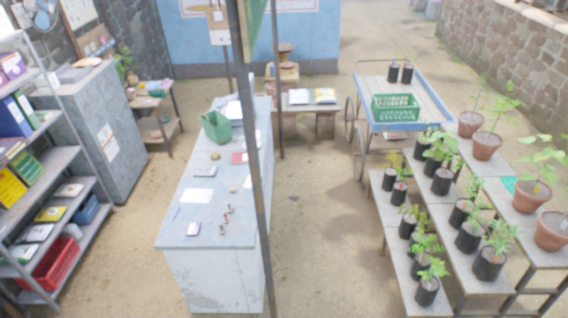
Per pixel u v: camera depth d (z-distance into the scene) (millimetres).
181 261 2115
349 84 5604
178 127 4754
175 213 2189
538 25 4197
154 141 4034
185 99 5459
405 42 7147
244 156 2631
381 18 8708
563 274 2634
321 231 3109
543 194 1908
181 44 5712
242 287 2285
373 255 2871
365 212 3271
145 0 4949
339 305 2526
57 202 2862
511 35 4728
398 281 2269
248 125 1353
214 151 2734
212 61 5887
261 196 1613
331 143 4244
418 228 2619
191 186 2395
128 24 4446
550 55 4004
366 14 9095
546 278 2610
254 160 1467
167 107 5259
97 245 3105
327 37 5571
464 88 5293
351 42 7298
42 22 2572
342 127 4534
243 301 2400
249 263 2108
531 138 1893
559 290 1908
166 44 5718
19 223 2636
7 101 2191
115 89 3324
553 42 3953
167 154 4231
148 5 5061
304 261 2855
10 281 2534
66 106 2756
